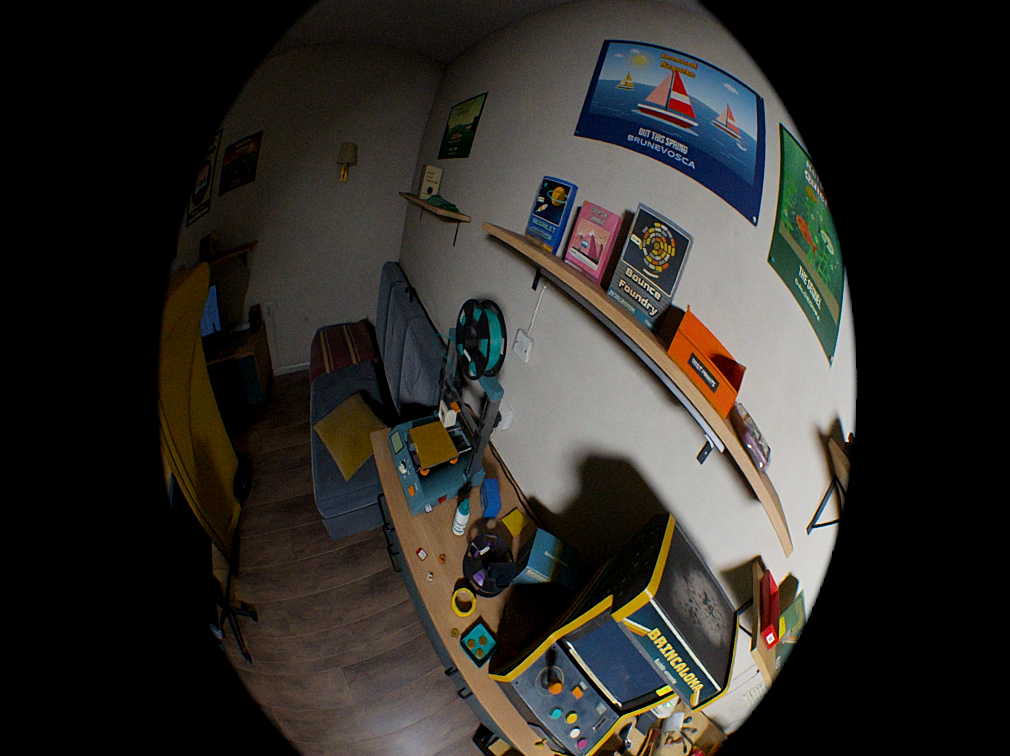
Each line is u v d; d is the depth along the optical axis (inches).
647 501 19.99
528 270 29.68
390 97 40.00
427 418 34.37
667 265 14.25
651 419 19.43
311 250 50.28
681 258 13.18
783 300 6.90
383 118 43.35
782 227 5.05
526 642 17.83
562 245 25.08
